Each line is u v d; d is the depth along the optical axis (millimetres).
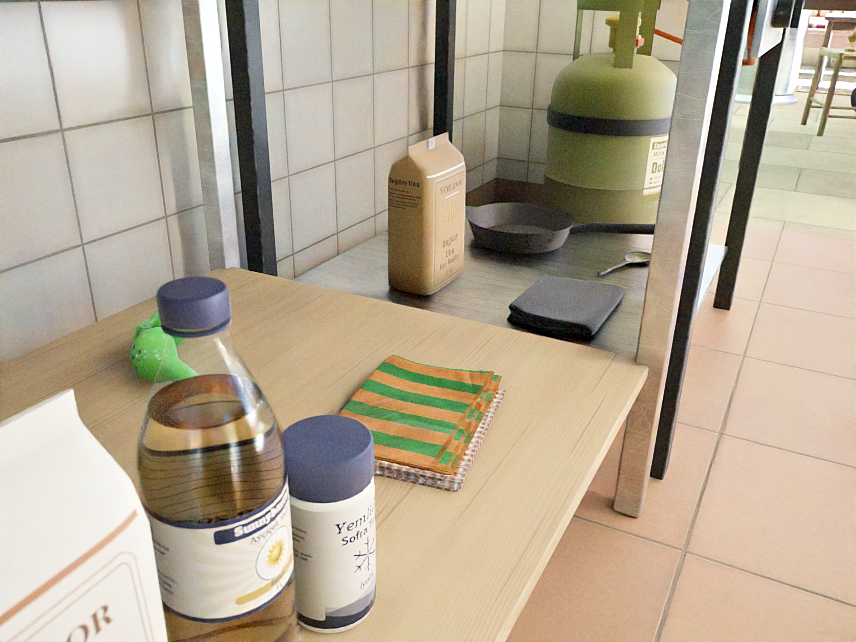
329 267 1401
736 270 1565
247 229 1239
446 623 530
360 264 1418
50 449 309
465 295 1289
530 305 1206
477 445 718
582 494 683
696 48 745
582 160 1725
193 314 350
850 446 1140
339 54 1433
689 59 751
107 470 317
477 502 653
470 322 995
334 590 501
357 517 486
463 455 702
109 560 302
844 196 2493
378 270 1391
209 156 1089
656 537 945
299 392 820
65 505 297
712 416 1212
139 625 323
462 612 539
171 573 391
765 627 816
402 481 678
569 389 836
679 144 785
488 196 2249
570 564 899
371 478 494
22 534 281
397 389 797
